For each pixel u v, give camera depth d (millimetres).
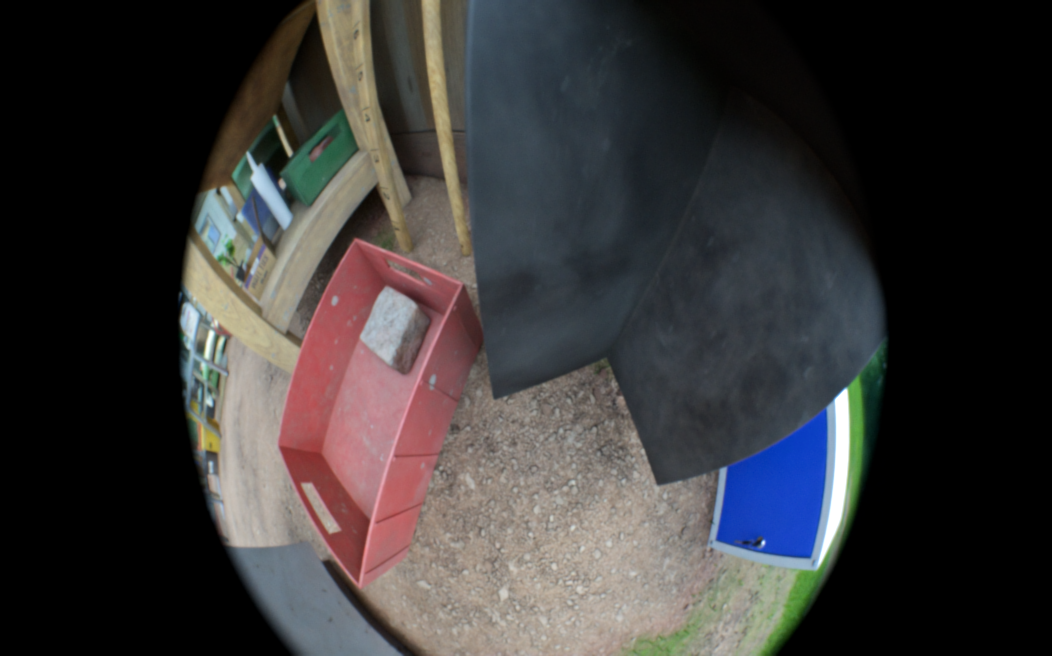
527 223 129
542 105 78
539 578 248
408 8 129
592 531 279
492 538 275
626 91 77
